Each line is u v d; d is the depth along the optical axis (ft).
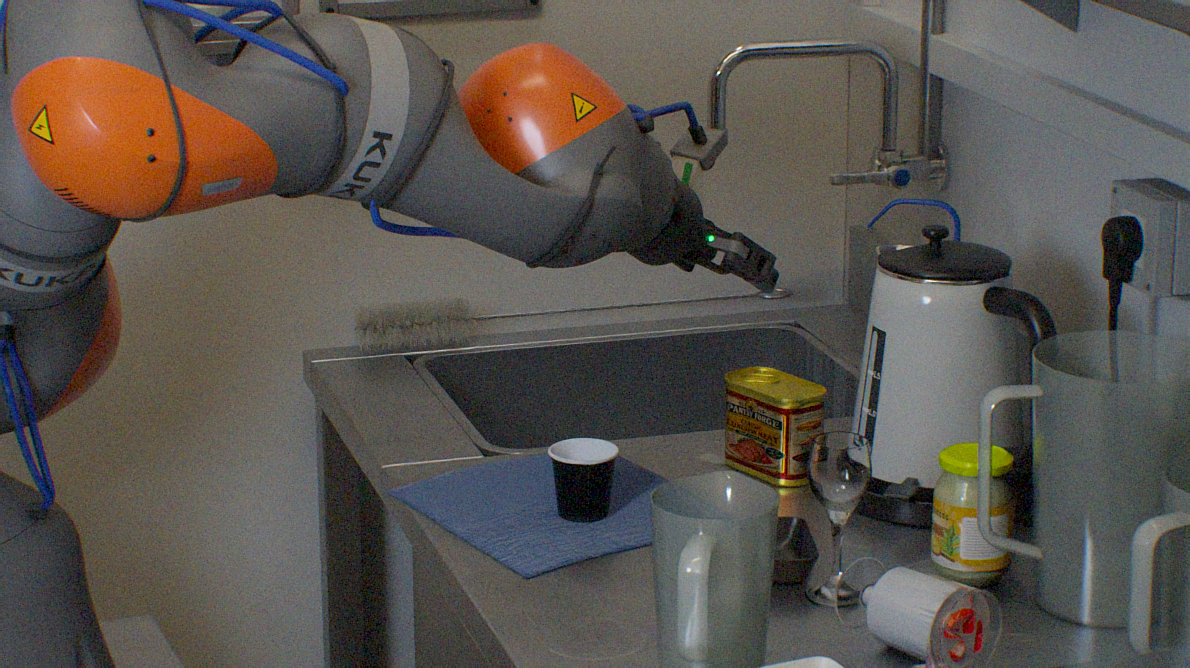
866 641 6.544
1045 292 8.092
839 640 6.551
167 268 8.914
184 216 8.881
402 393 8.496
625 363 9.140
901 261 7.304
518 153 6.519
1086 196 7.767
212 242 8.937
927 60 8.622
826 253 9.647
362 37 6.198
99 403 8.974
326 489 8.964
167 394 9.039
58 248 6.285
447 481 7.671
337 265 9.095
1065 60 7.819
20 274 6.352
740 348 9.257
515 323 9.356
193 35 5.976
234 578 9.304
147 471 9.095
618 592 6.860
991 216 8.426
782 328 9.247
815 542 7.211
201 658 9.352
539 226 6.452
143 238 8.859
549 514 7.414
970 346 7.247
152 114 5.756
